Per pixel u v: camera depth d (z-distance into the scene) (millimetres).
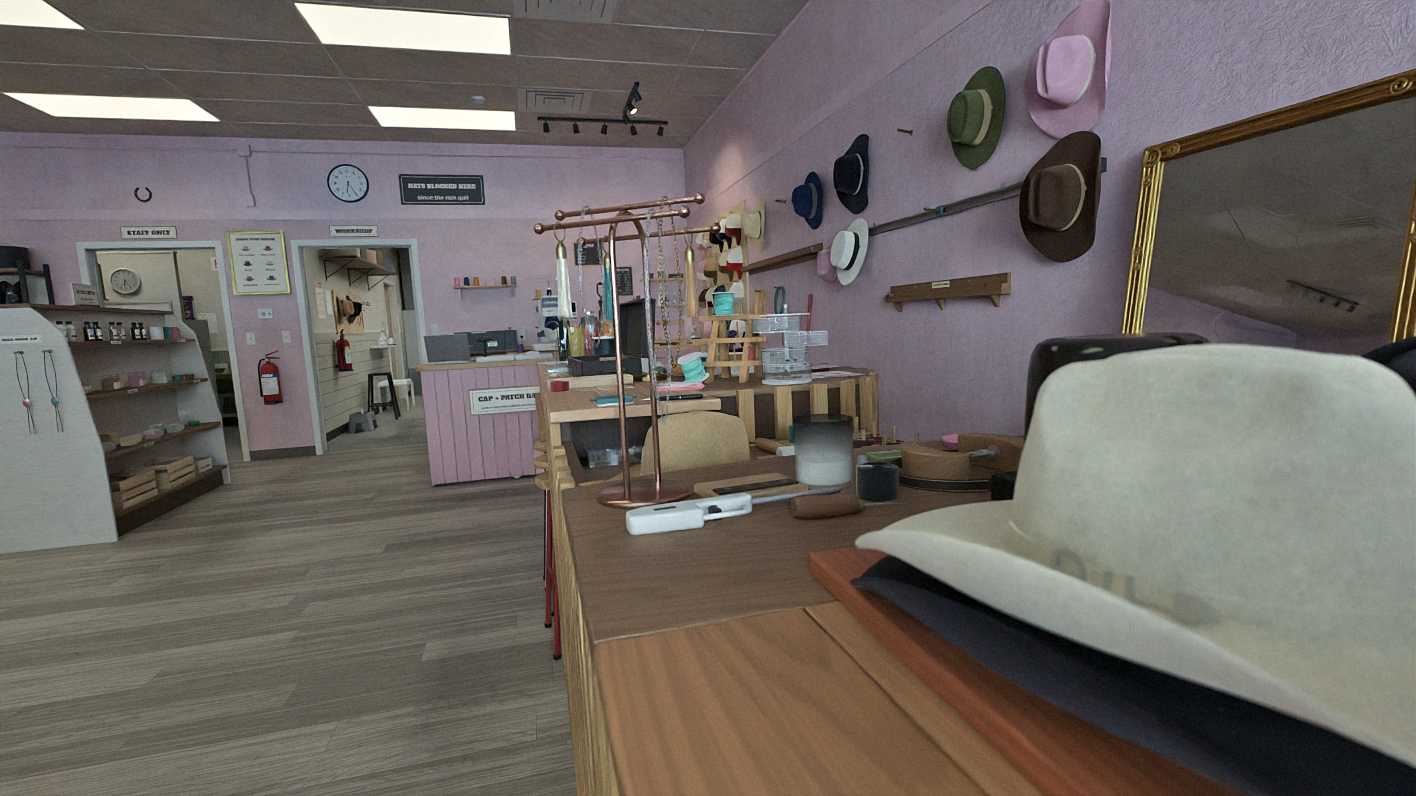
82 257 5975
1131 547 340
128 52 4324
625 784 330
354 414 8135
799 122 4312
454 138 6563
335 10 3893
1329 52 1508
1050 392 419
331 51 4450
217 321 9385
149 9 3786
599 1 3917
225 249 6275
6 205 5799
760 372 1911
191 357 5341
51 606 3019
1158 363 371
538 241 7028
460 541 3689
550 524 2504
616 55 4731
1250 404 329
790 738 359
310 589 3081
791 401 1634
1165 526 328
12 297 5748
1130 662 345
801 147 4317
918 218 3109
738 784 325
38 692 2260
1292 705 231
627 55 4740
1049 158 2271
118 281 7422
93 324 4397
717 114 6006
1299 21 1561
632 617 516
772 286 5013
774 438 1655
